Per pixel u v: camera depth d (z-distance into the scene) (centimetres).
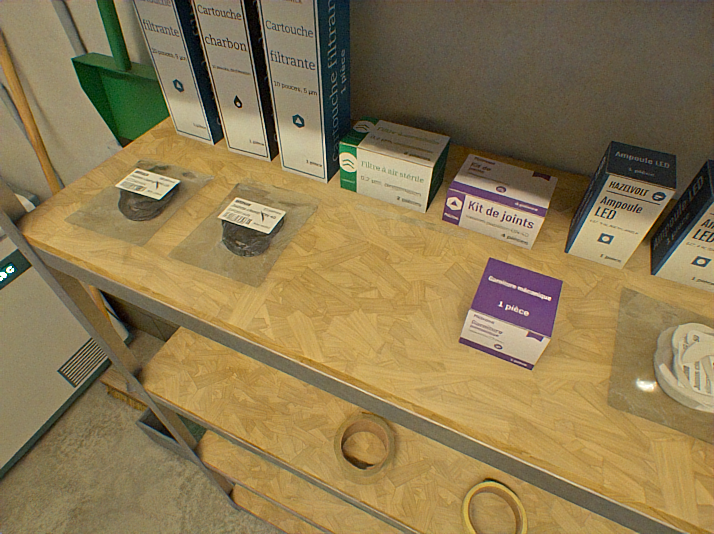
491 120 61.7
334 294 46.1
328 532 103.2
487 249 50.6
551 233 52.4
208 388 81.8
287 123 54.6
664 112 51.9
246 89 54.8
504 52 55.0
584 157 59.7
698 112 50.5
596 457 35.1
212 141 64.4
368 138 53.4
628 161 43.1
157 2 51.7
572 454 35.2
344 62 51.7
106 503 154.4
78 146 114.9
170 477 160.2
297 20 44.6
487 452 38.1
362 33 61.2
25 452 166.0
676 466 34.6
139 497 155.7
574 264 49.1
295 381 82.8
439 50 58.3
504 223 49.8
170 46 55.5
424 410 38.1
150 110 86.0
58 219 53.9
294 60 48.0
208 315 44.5
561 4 49.1
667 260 46.0
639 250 50.6
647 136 54.5
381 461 68.5
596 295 46.1
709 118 50.4
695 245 43.7
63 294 60.9
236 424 77.3
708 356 38.9
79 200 56.3
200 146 64.7
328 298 45.8
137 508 153.3
